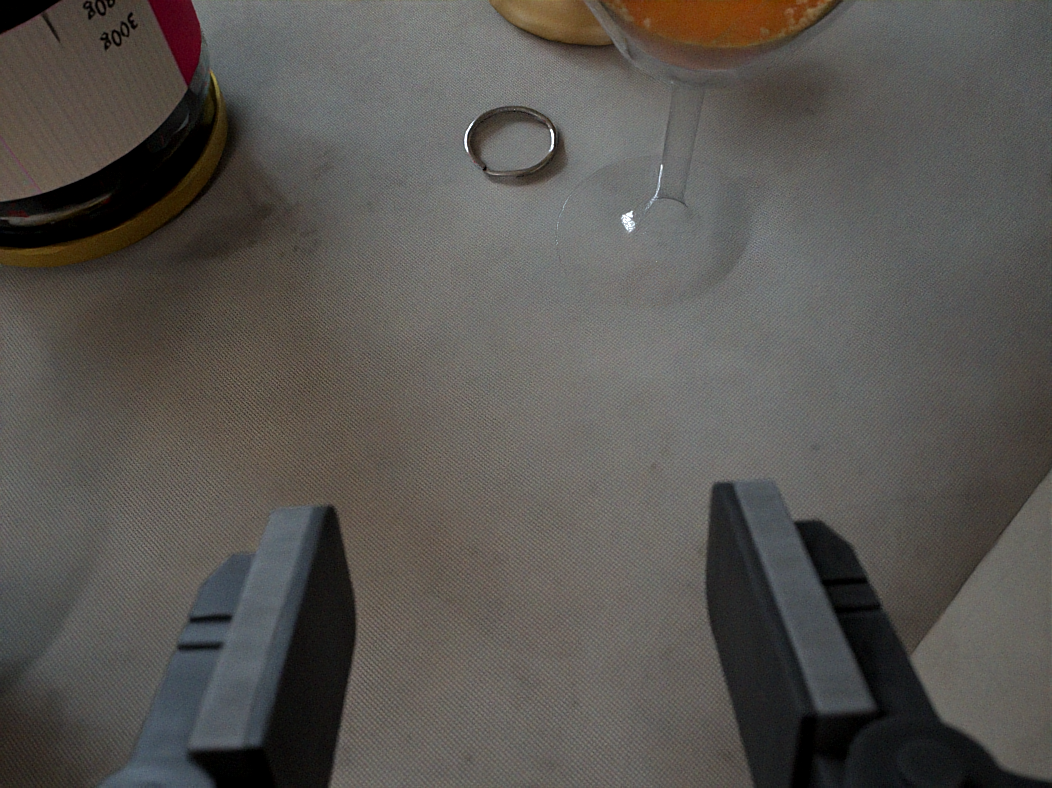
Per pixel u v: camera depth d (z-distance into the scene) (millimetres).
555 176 282
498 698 203
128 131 239
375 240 272
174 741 81
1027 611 218
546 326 255
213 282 267
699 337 249
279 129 294
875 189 272
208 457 240
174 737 82
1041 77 288
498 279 264
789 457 229
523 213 276
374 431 242
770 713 86
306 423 244
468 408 243
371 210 278
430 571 220
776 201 272
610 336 252
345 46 312
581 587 215
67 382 252
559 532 223
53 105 218
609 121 293
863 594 93
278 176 285
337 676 104
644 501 225
